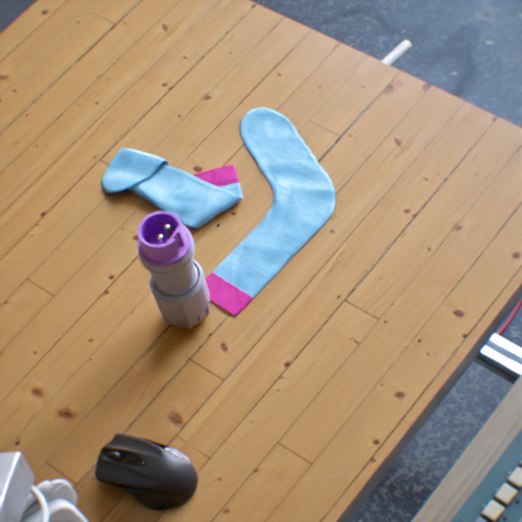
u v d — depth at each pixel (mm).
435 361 1384
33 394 1427
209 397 1396
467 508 1184
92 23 1744
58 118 1654
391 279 1450
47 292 1502
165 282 1367
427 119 1572
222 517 1315
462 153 1536
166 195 1550
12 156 1628
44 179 1599
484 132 1549
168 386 1411
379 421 1353
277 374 1401
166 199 1545
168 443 1371
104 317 1472
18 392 1431
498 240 1460
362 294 1444
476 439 1275
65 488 1139
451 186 1511
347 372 1391
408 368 1384
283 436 1358
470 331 1399
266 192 1542
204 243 1512
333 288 1453
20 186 1598
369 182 1530
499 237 1462
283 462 1341
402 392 1368
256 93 1632
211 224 1526
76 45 1724
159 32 1717
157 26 1724
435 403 1379
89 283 1502
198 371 1416
